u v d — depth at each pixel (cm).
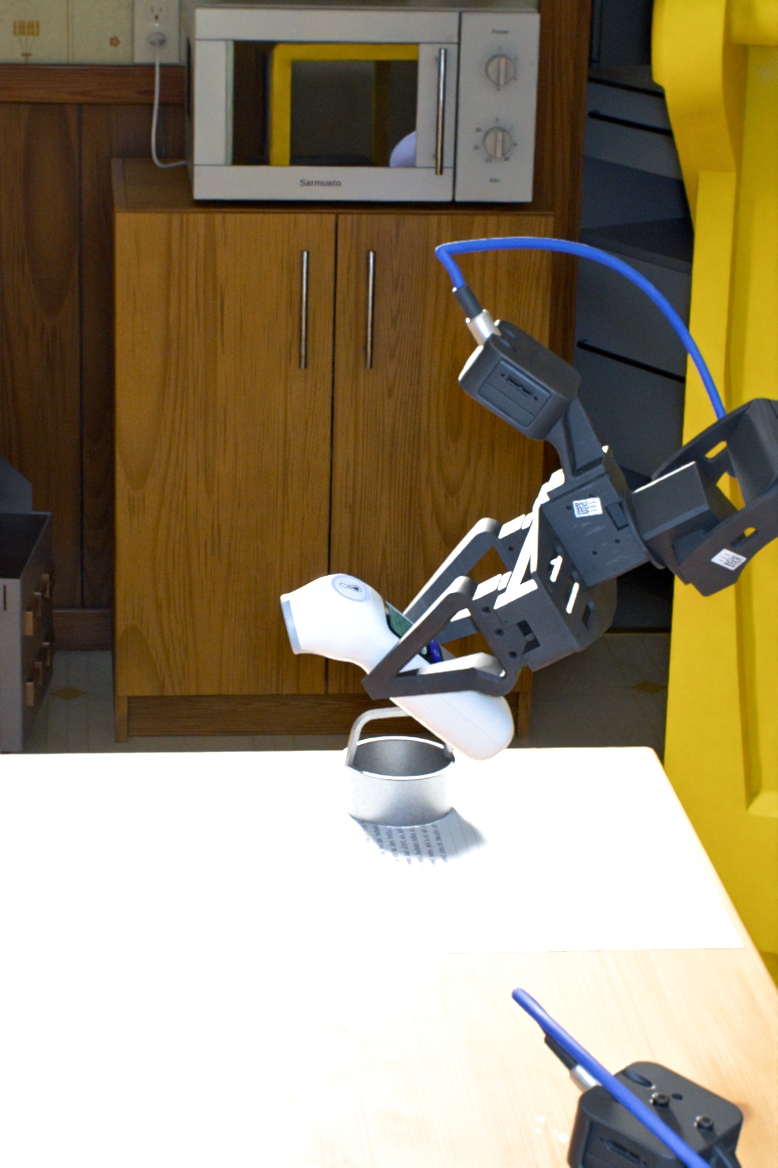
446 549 420.9
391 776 179.9
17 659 396.2
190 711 429.4
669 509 129.7
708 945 159.2
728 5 273.8
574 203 457.5
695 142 285.8
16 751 400.4
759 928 315.4
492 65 398.7
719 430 130.7
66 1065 143.8
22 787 178.2
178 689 423.3
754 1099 142.5
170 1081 142.5
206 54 396.3
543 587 125.3
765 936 315.5
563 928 160.8
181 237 402.4
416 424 414.5
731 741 309.5
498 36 399.8
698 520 129.3
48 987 152.1
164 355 407.4
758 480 127.9
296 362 409.7
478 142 404.1
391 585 421.7
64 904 162.0
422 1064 145.0
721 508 130.8
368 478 416.2
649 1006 151.9
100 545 461.6
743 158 291.5
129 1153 135.7
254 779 180.6
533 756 185.7
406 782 173.0
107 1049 145.6
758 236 293.7
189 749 425.5
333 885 165.5
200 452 412.4
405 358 411.2
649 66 498.6
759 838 312.1
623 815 176.7
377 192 404.8
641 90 473.8
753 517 127.6
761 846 312.3
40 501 458.3
